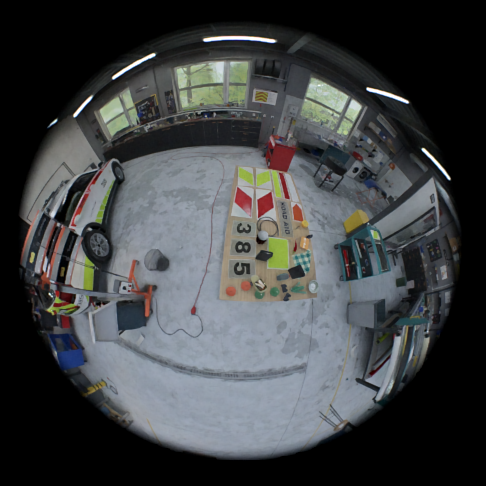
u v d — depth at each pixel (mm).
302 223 889
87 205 943
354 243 1306
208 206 1983
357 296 1413
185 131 2527
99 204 1286
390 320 868
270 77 1017
